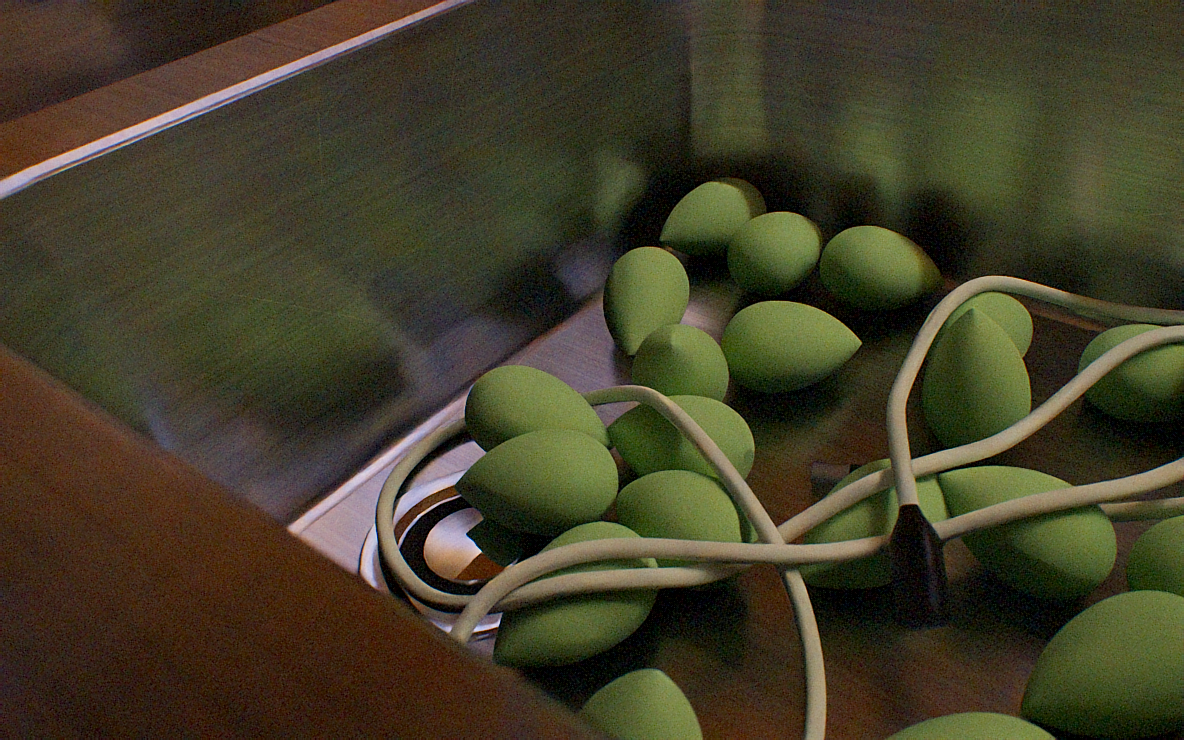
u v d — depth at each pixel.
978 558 0.337
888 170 0.496
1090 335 0.461
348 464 0.407
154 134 0.305
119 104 0.316
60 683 0.141
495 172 0.427
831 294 0.477
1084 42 0.416
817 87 0.499
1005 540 0.323
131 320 0.316
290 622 0.147
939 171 0.480
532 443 0.364
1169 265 0.435
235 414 0.357
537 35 0.425
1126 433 0.407
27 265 0.284
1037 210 0.460
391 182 0.384
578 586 0.306
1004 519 0.317
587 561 0.313
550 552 0.312
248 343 0.353
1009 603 0.343
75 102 0.320
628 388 0.393
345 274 0.378
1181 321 0.407
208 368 0.343
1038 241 0.466
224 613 0.149
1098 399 0.402
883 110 0.483
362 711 0.134
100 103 0.318
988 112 0.453
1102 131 0.427
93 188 0.295
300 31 0.364
